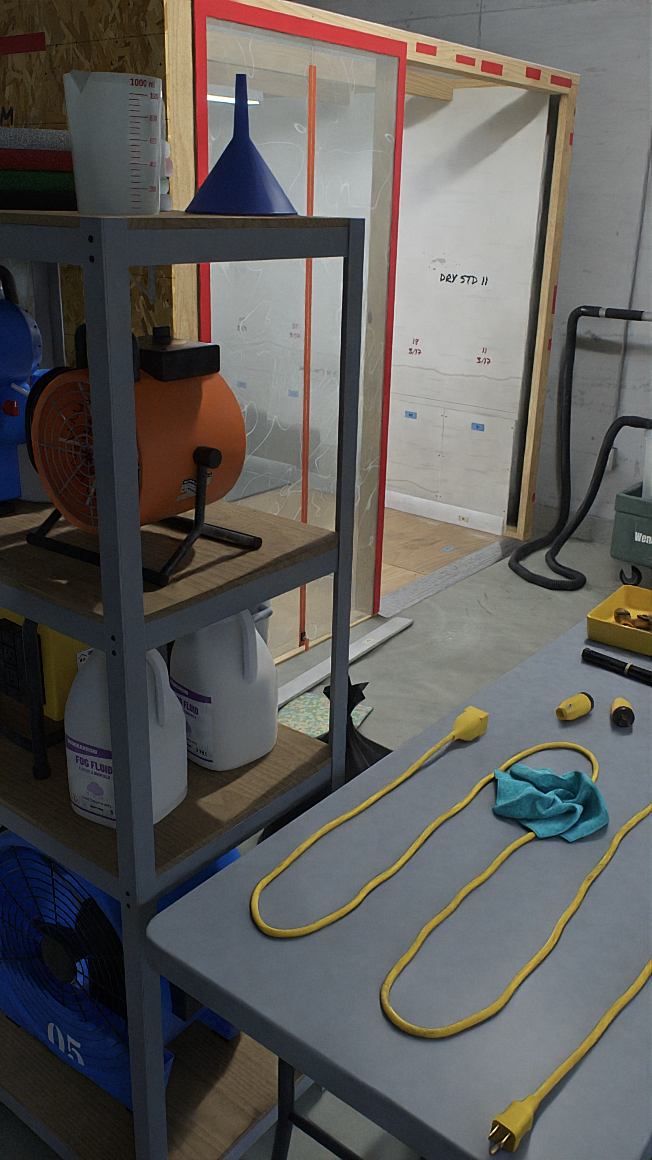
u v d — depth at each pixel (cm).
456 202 471.4
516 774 157.2
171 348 132.7
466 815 148.7
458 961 120.1
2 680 161.7
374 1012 112.2
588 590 439.3
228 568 137.1
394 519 525.4
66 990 180.2
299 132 516.7
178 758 145.1
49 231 107.8
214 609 131.1
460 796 153.4
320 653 371.5
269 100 523.2
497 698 184.0
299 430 571.3
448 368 498.4
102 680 137.9
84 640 124.5
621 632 204.2
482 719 169.4
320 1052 106.8
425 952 121.4
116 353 107.5
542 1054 107.3
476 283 476.1
